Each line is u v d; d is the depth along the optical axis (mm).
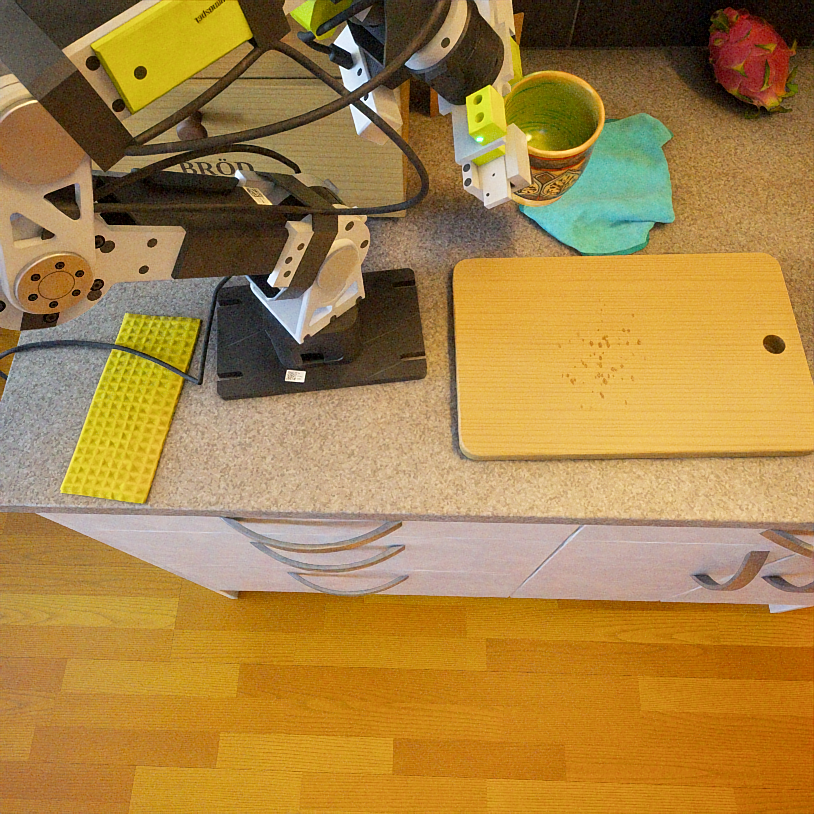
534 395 620
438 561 918
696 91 792
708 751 1305
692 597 1196
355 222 514
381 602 1435
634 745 1313
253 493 608
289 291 513
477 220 725
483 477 608
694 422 605
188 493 610
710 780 1285
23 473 622
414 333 659
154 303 694
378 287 682
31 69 275
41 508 618
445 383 647
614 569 938
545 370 630
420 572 1015
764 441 596
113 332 681
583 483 603
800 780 1281
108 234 363
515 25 704
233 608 1439
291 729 1341
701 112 778
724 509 590
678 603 1417
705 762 1297
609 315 652
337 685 1372
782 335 638
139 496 606
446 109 497
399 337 657
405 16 389
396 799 1287
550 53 824
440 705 1351
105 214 416
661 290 662
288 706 1358
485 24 450
